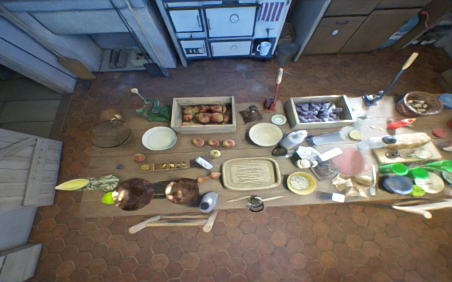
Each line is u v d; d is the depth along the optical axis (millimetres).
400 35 2057
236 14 1544
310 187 880
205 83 2101
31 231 1492
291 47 1976
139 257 1419
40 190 1489
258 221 1520
